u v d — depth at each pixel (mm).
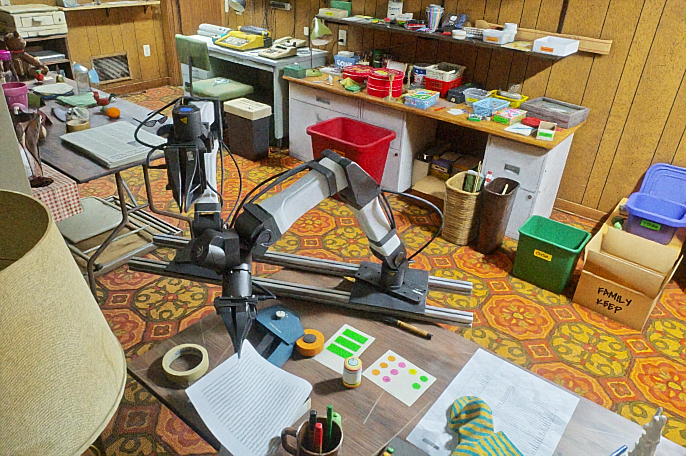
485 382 1146
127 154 2111
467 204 2909
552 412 1081
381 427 1029
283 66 3893
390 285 1350
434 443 1002
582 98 3185
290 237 3064
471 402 1032
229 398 940
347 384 1111
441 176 3569
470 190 3111
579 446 1011
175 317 2396
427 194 3415
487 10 3346
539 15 3162
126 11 5185
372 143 3199
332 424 927
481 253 3003
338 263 1478
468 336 2372
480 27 3354
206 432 1001
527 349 2314
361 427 1027
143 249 2814
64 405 541
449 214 3004
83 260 2741
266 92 4915
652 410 2041
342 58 4029
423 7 3613
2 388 484
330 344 1228
